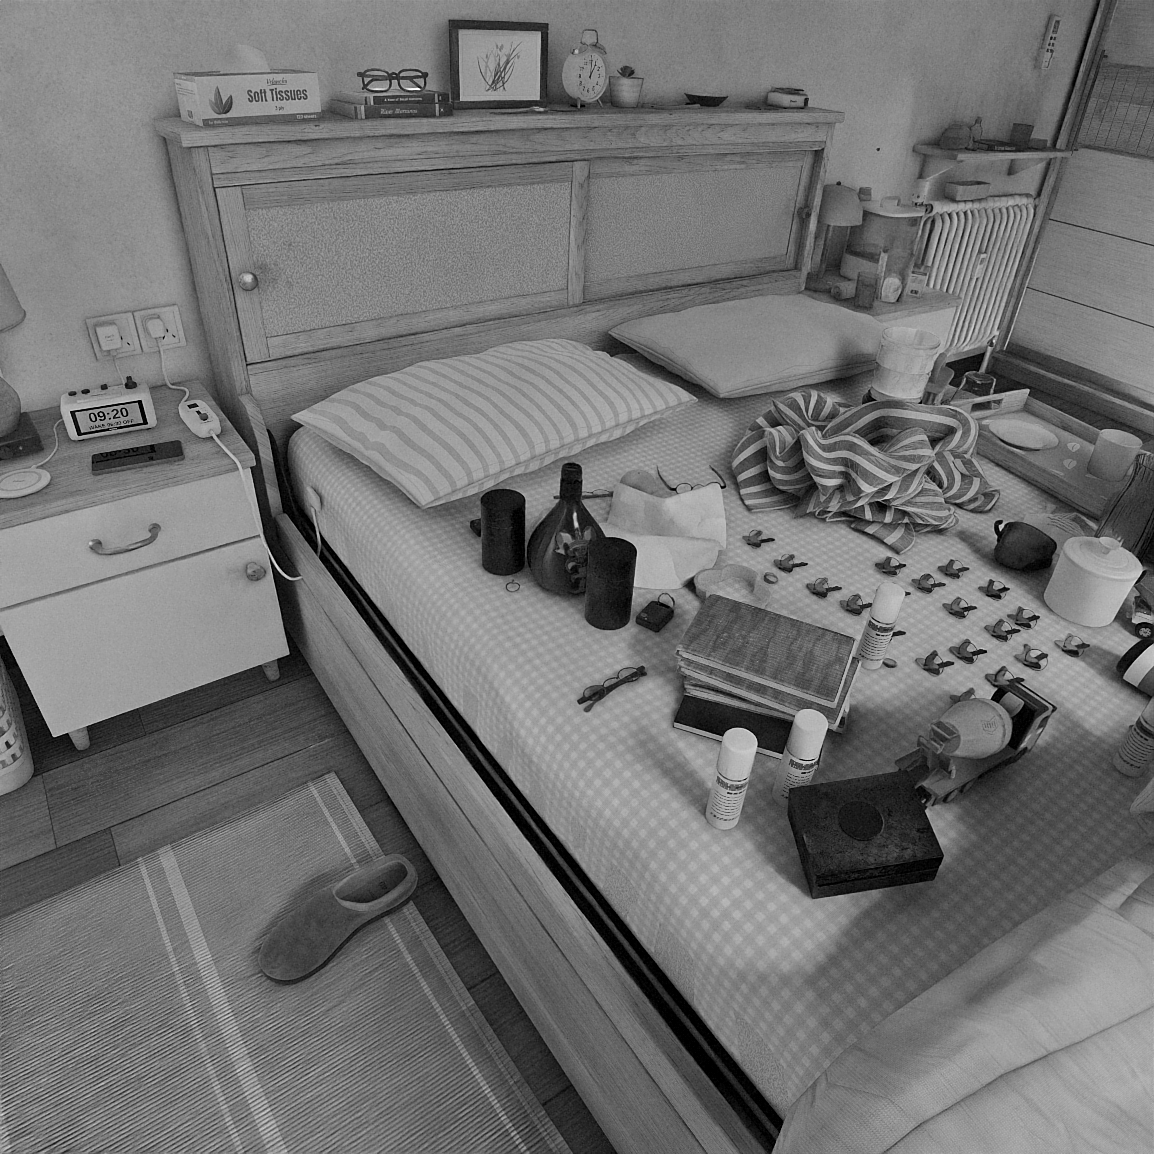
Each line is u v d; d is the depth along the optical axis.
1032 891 0.786
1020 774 0.909
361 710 1.454
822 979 0.707
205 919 1.272
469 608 1.121
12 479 1.277
